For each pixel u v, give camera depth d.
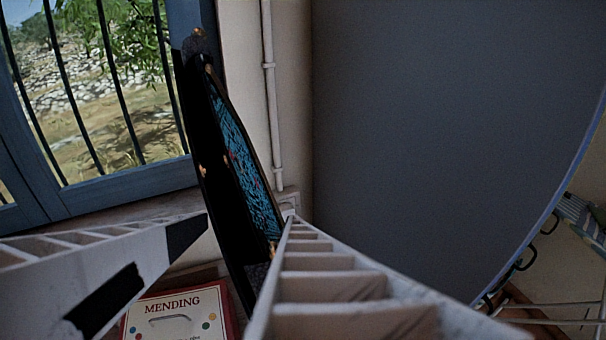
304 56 0.415
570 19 0.076
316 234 0.080
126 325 0.372
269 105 0.425
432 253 0.247
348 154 0.386
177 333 0.377
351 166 0.386
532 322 0.753
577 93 0.087
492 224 0.169
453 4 0.149
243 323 0.482
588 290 0.646
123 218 0.414
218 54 0.410
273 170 0.494
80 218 0.405
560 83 0.096
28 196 0.321
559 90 0.098
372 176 0.336
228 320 0.414
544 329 0.860
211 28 0.379
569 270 0.760
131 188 0.433
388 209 0.316
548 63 0.099
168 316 0.379
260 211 0.162
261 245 0.117
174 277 0.523
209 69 0.144
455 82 0.175
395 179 0.288
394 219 0.307
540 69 0.106
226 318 0.417
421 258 0.267
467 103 0.170
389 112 0.269
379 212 0.338
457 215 0.206
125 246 0.058
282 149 0.499
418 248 0.270
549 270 0.874
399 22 0.210
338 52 0.333
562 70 0.092
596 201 0.629
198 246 0.535
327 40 0.351
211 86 0.165
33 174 0.312
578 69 0.082
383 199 0.322
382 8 0.224
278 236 0.199
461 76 0.168
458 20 0.151
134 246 0.062
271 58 0.378
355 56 0.298
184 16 0.327
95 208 0.412
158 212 0.434
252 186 0.174
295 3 0.356
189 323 0.400
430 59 0.192
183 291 0.464
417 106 0.226
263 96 0.424
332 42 0.339
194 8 0.327
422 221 0.256
